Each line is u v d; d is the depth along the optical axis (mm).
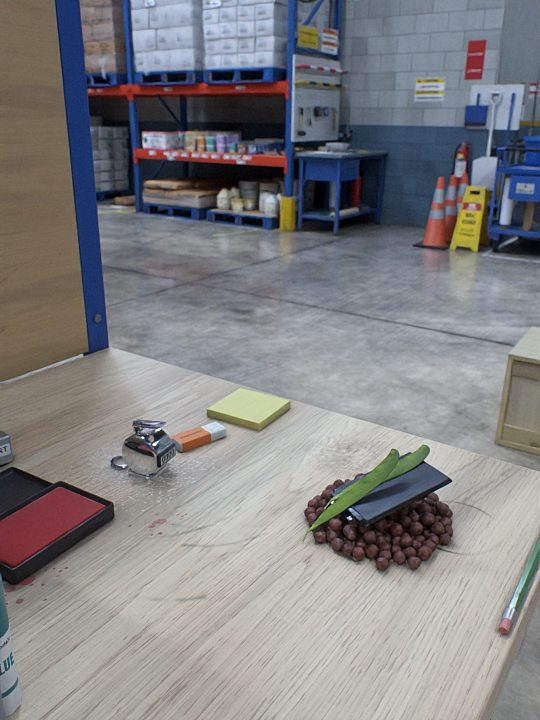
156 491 622
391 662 430
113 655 432
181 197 8337
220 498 612
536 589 503
